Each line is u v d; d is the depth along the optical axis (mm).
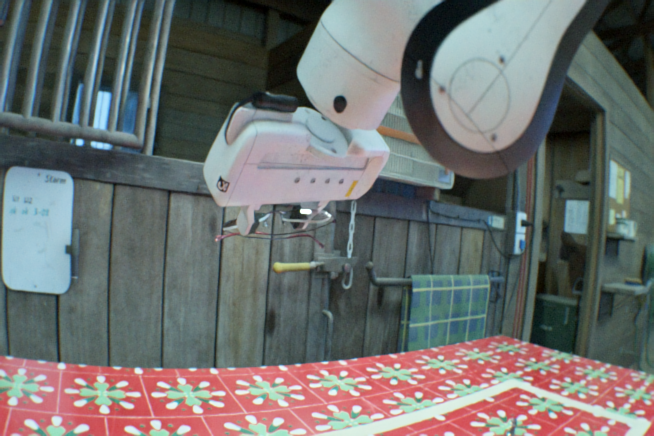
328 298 1524
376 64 328
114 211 1069
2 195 881
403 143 1551
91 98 1023
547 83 218
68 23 884
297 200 426
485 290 1831
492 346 1368
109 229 1064
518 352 1297
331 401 852
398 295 1711
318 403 834
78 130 930
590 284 2933
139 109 1051
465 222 1916
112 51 4101
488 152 237
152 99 1104
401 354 1230
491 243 2046
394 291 1699
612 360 3359
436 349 1306
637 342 3940
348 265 1449
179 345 1180
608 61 3047
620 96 3226
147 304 1126
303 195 425
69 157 987
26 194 917
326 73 340
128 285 1095
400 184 1706
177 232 1175
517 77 216
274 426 709
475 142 235
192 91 4646
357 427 743
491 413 822
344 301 1569
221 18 5000
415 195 1755
